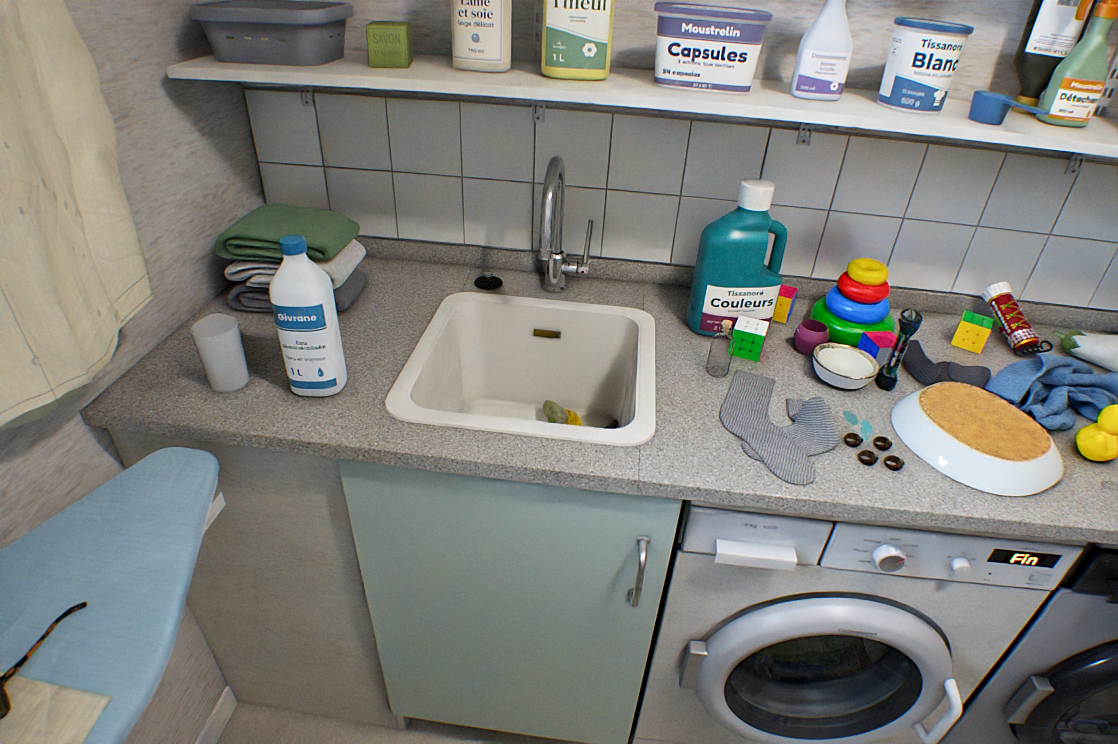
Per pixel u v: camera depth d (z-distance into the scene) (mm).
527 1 1133
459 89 980
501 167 1300
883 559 938
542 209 1080
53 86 705
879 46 1107
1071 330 1331
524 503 961
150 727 1174
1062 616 1003
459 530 1011
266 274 1176
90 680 626
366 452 918
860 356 1131
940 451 937
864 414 1042
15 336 697
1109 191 1183
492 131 1262
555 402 1389
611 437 951
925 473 928
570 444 944
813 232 1301
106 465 1015
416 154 1304
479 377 1374
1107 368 1191
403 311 1243
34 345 723
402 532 1030
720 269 1141
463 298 1285
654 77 1029
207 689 1360
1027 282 1307
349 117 1276
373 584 1117
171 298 1134
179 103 1092
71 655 646
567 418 1330
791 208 1280
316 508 1052
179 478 870
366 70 1027
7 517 837
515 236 1381
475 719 1344
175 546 774
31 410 752
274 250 1144
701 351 1178
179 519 810
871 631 999
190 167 1143
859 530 938
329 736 1427
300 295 902
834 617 1002
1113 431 943
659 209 1312
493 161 1295
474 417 973
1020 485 889
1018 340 1220
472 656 1208
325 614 1223
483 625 1147
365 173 1338
